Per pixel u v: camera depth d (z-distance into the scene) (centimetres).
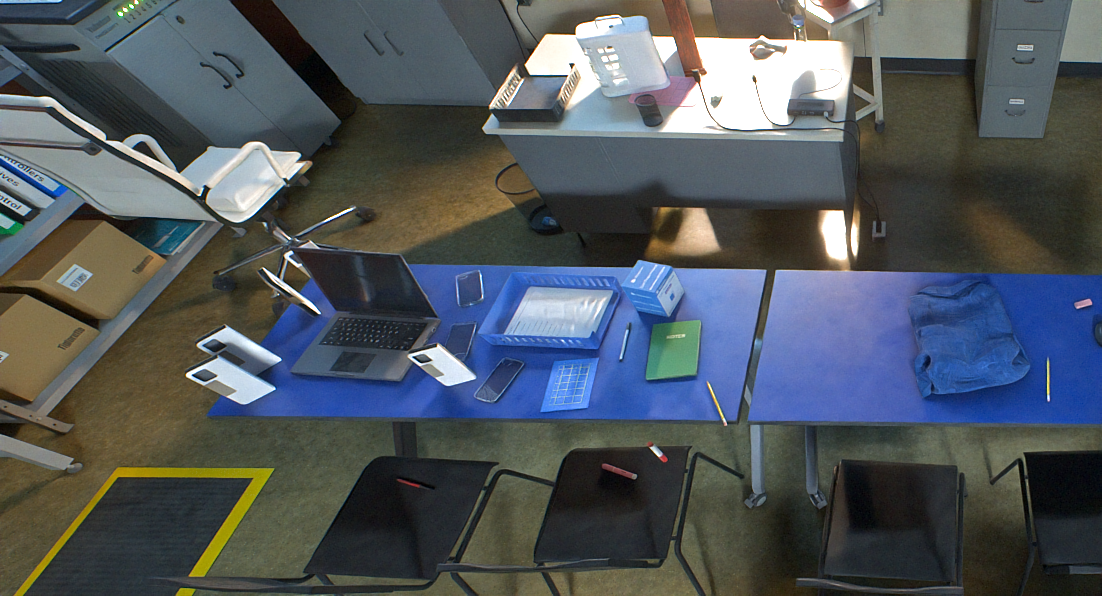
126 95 255.8
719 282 198.8
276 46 357.5
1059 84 400.2
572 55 272.5
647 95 241.5
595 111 249.9
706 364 180.7
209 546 218.5
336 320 184.2
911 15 371.7
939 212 328.4
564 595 213.5
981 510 235.1
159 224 289.1
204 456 238.8
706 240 311.9
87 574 212.0
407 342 180.5
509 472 197.0
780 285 198.8
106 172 221.1
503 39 364.3
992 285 201.3
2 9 229.8
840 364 182.0
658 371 177.5
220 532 221.5
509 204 322.8
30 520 223.0
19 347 232.9
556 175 265.6
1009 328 184.2
